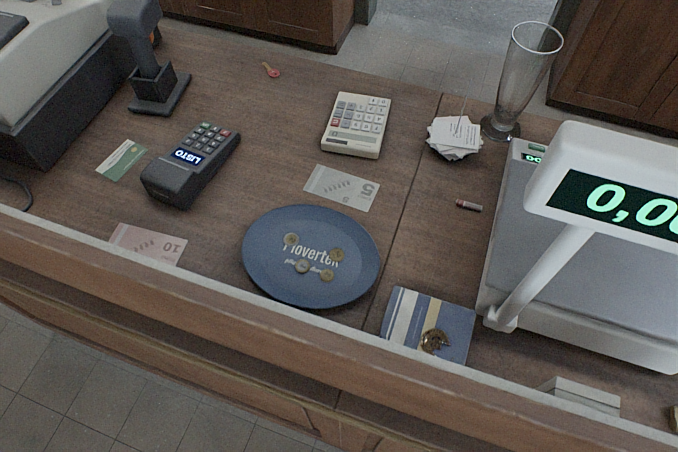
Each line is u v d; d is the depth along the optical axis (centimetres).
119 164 81.5
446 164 81.3
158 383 150.0
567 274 58.4
